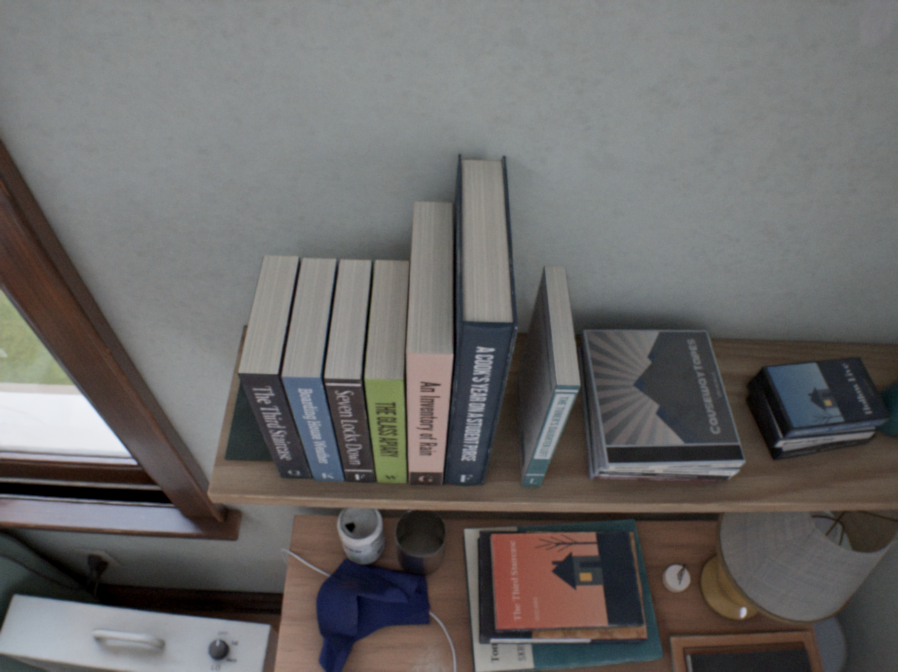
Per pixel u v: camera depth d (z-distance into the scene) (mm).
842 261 597
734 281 622
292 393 458
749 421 640
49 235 555
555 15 408
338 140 490
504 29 417
